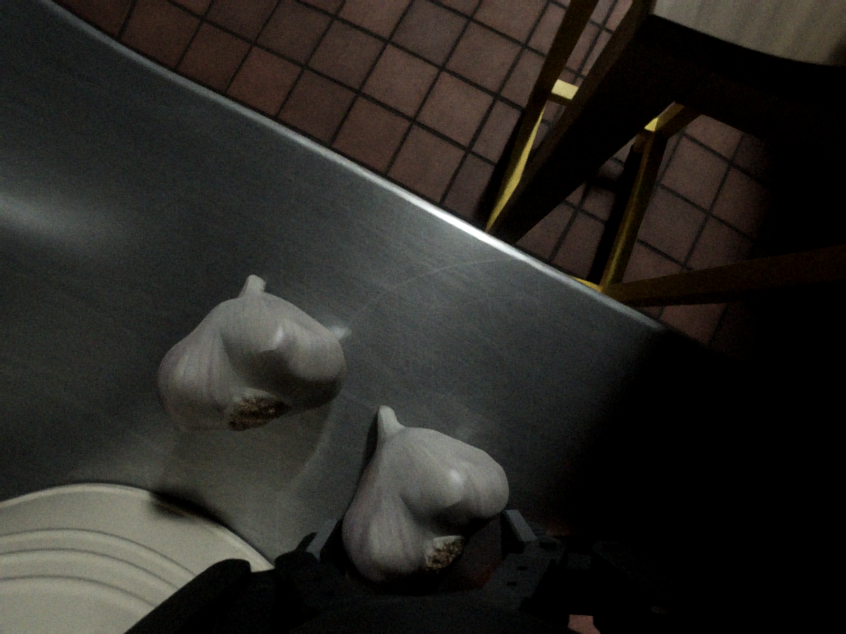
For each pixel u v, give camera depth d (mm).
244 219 202
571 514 205
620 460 205
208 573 121
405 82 1101
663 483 206
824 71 176
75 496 188
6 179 199
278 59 1095
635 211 973
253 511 202
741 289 505
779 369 1123
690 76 199
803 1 174
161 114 201
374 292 203
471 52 1105
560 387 205
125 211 200
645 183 973
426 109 1102
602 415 205
